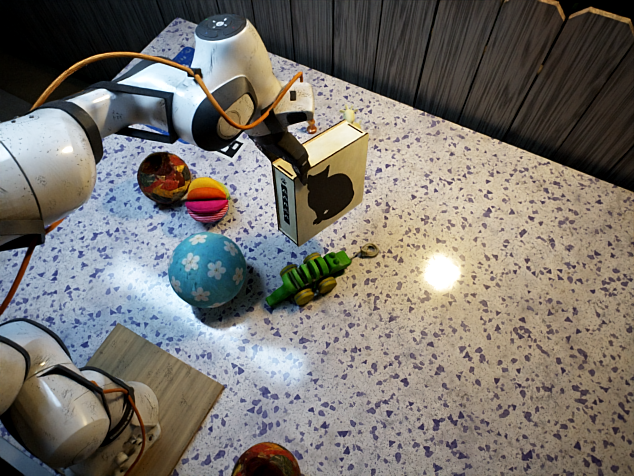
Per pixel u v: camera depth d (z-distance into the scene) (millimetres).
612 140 1217
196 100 587
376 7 1255
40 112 498
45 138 450
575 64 1107
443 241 1209
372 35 1337
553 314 1113
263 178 1310
